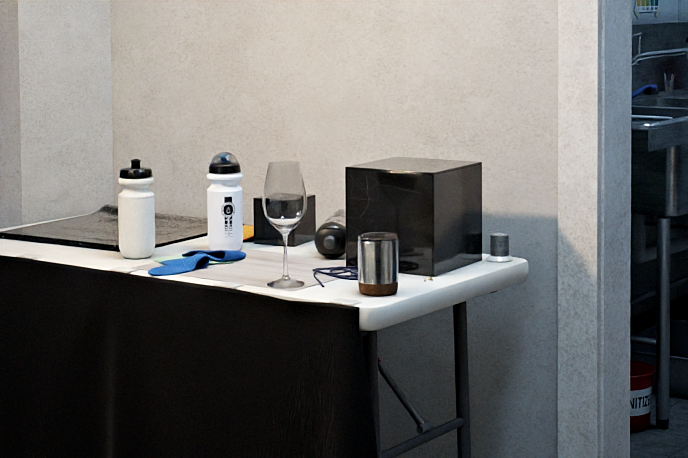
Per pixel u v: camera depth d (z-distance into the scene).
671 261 5.603
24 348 3.038
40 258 3.027
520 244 3.086
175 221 3.436
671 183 4.255
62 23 3.606
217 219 3.072
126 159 3.732
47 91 3.573
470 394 3.177
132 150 3.718
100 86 3.717
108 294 2.887
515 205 3.088
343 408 2.562
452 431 3.209
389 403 3.302
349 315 2.557
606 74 2.961
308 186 3.401
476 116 3.131
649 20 5.378
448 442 3.216
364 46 3.289
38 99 3.551
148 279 2.826
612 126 2.991
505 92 3.088
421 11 3.197
